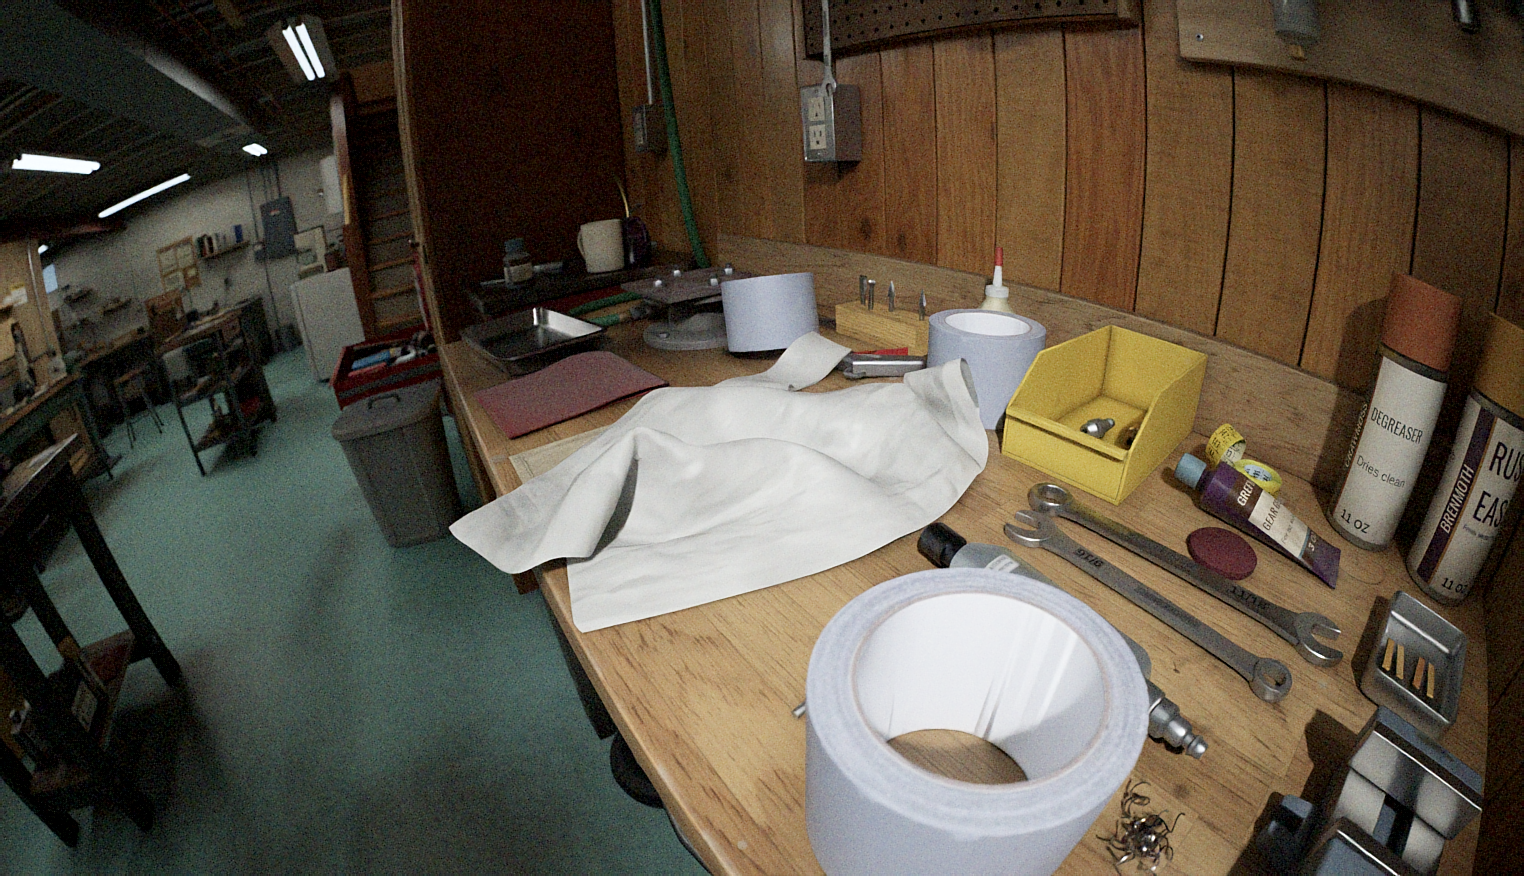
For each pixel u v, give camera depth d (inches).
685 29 37.32
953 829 4.60
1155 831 6.10
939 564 12.90
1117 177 17.77
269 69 90.62
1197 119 14.07
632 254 44.34
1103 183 18.37
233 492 93.33
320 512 84.54
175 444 124.62
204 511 86.72
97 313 145.49
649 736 9.30
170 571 68.43
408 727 47.47
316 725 46.17
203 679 49.04
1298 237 12.60
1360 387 12.07
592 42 46.27
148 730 40.00
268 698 48.34
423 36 37.74
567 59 45.85
